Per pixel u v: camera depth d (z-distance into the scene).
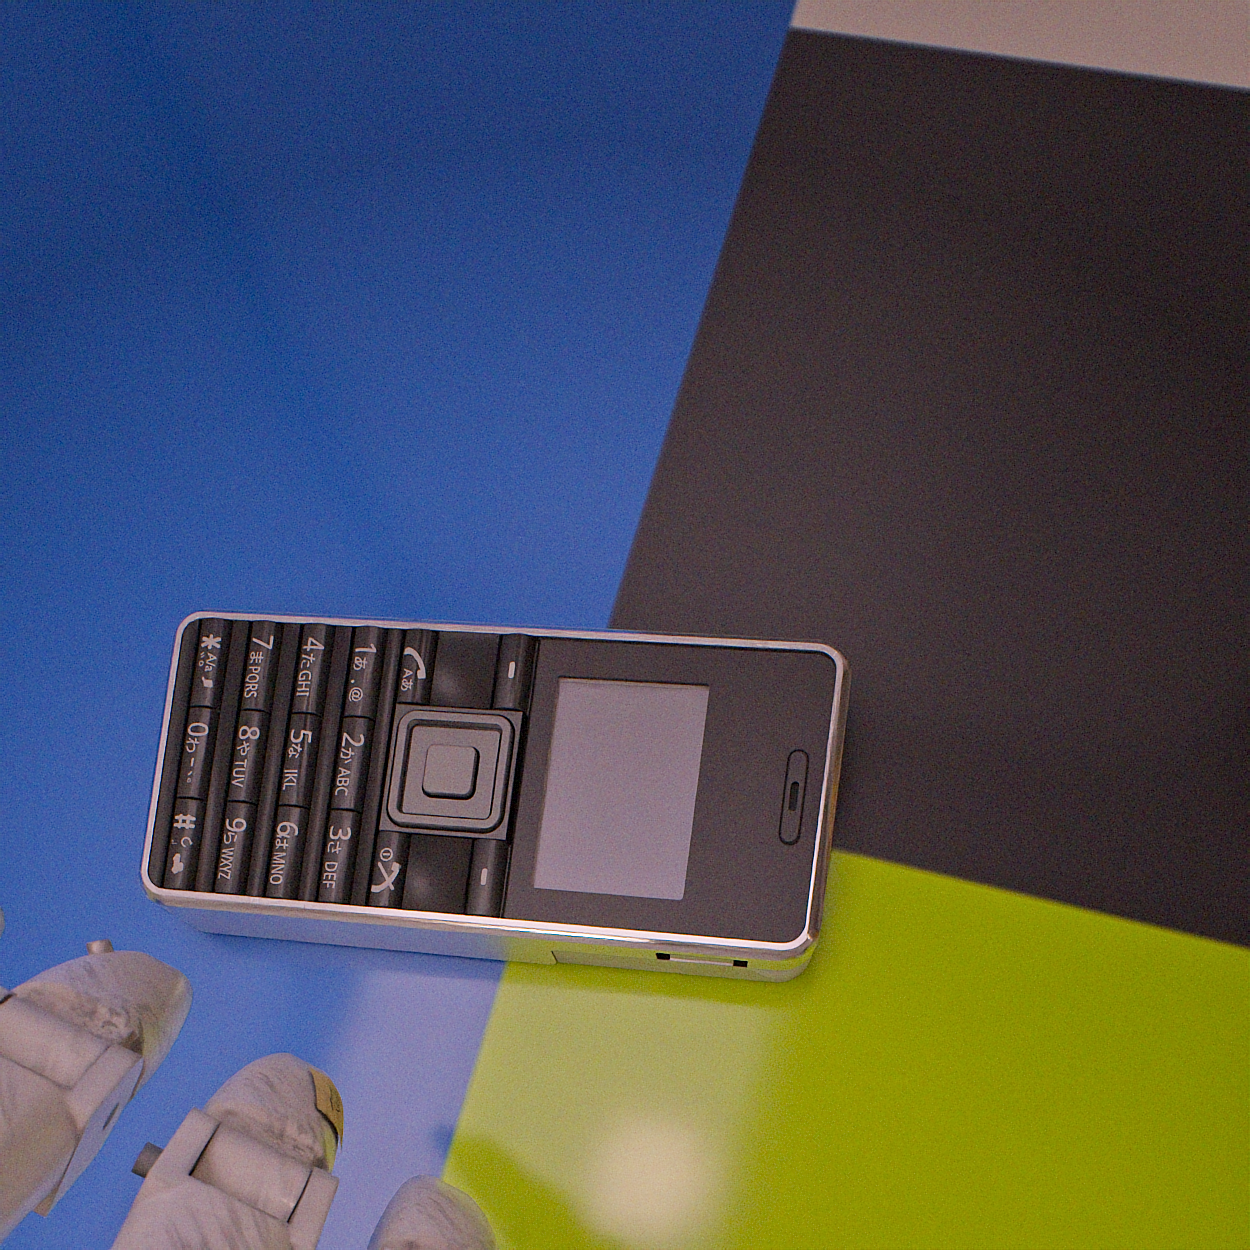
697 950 0.197
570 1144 0.216
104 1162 0.229
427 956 0.222
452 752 0.202
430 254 0.231
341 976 0.224
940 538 0.214
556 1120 0.217
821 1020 0.211
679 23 0.227
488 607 0.225
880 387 0.217
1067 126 0.215
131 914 0.231
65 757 0.235
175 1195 0.084
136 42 0.243
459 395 0.228
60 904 0.233
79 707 0.235
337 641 0.208
